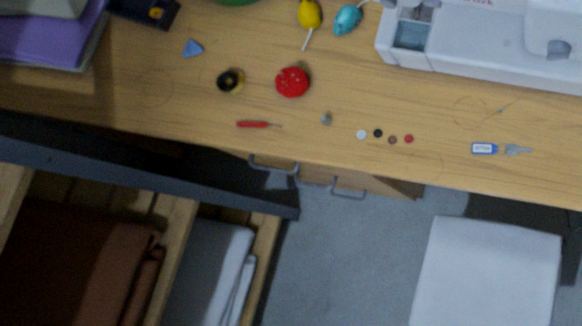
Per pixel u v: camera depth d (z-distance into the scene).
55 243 1.053
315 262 1.638
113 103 0.958
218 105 0.960
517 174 0.941
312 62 0.983
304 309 1.606
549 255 1.156
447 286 1.147
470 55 0.900
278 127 0.953
